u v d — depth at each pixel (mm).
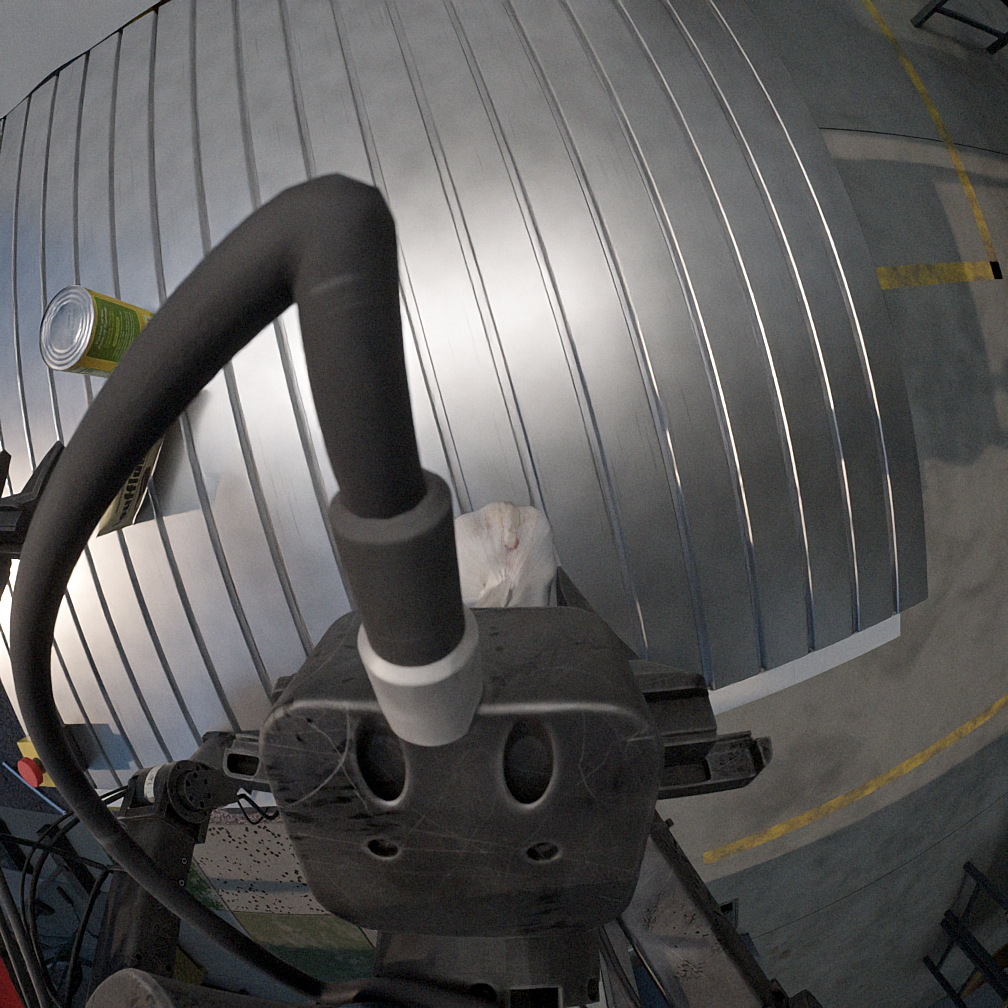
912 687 1346
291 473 420
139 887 247
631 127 378
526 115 379
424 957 78
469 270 410
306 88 375
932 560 1292
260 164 386
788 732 1362
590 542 424
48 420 416
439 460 417
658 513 420
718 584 427
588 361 406
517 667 54
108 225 391
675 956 197
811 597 429
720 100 377
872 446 410
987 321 1187
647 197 387
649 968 200
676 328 402
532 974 74
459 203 392
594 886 53
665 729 122
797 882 1453
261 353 408
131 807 314
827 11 1046
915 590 426
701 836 1412
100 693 453
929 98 1075
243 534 427
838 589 427
